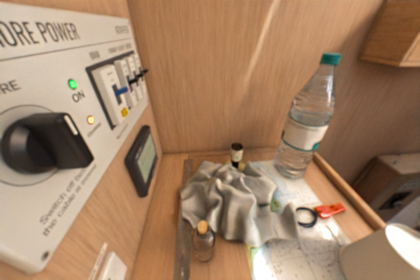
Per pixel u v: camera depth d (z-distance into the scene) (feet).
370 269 0.741
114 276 0.691
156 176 1.392
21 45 0.344
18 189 0.325
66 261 0.464
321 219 1.105
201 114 1.453
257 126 1.600
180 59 1.177
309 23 1.138
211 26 1.083
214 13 1.045
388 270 0.679
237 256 0.922
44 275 0.400
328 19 1.137
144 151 0.988
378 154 2.067
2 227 0.297
